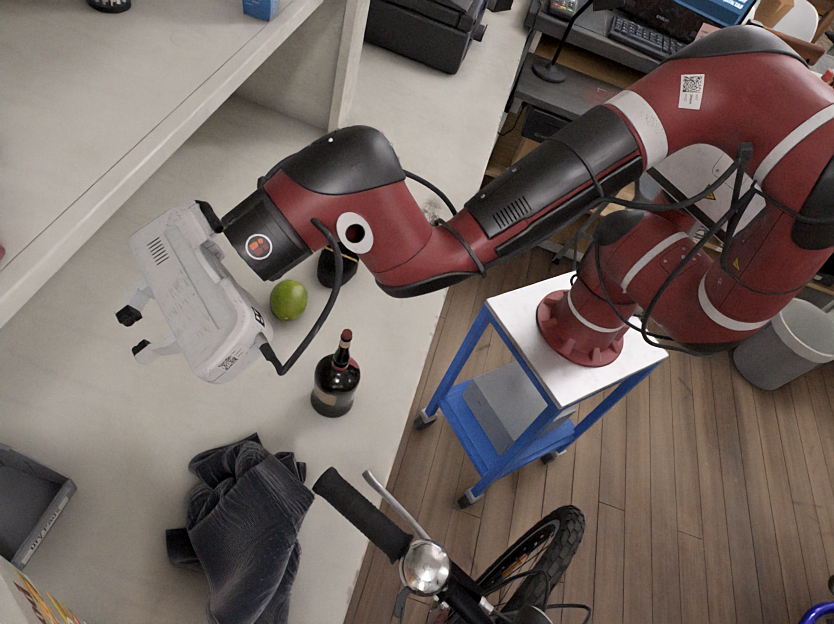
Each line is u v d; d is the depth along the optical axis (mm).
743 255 665
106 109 514
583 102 1661
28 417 690
